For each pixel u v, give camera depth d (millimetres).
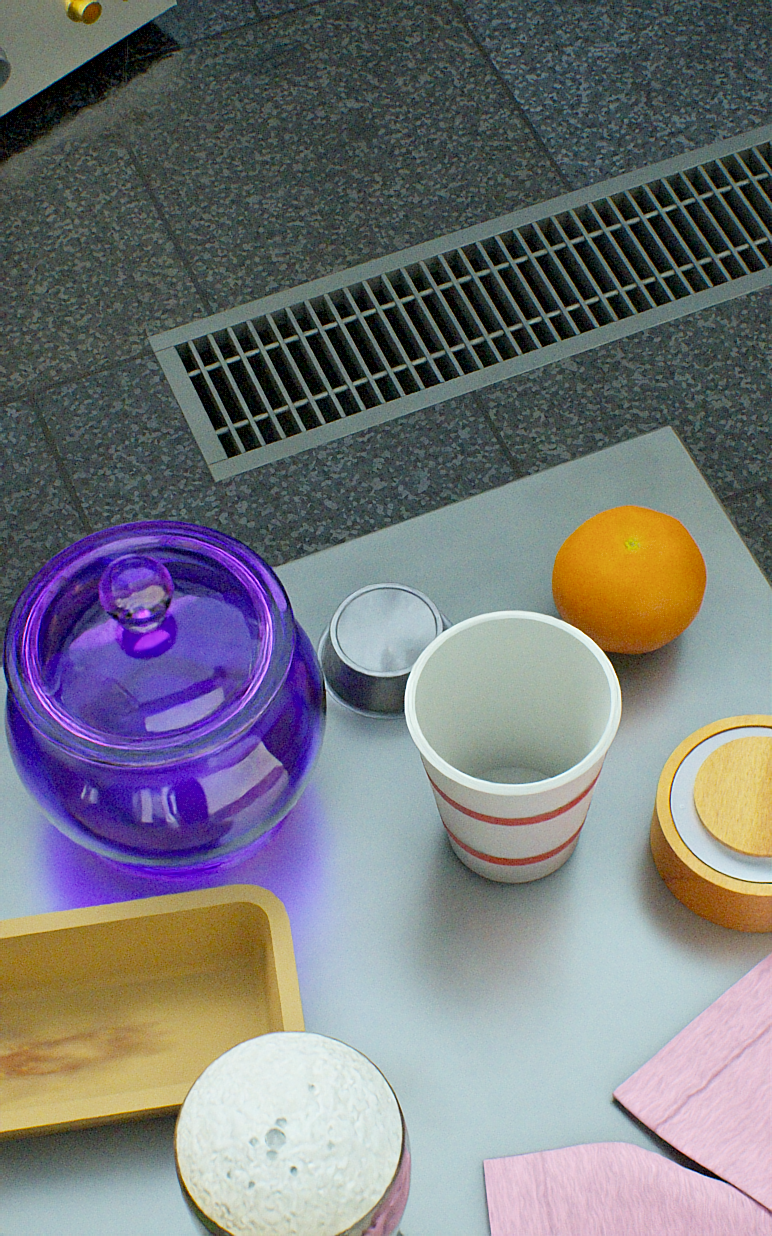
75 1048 906
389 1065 900
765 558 2193
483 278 2488
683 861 906
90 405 2332
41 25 2465
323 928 933
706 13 2587
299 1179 708
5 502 2272
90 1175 882
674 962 917
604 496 1040
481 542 1029
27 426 2321
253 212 2460
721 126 2494
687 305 2362
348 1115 720
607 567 957
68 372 2356
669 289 2376
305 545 2227
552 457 2269
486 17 2600
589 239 2416
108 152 2517
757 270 2408
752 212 2425
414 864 946
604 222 2493
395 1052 903
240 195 2474
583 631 971
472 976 918
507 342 2361
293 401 2525
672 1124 875
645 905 931
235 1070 733
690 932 924
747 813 908
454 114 2522
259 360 2451
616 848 945
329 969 923
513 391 2315
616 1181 857
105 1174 882
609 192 2449
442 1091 893
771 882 914
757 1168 860
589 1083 892
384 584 993
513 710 934
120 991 918
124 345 2371
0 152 2525
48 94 2569
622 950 921
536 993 913
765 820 906
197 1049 904
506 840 894
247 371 2347
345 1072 731
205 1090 733
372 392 2335
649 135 2492
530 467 2264
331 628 982
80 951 906
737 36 2565
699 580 970
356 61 2573
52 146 2526
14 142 2532
